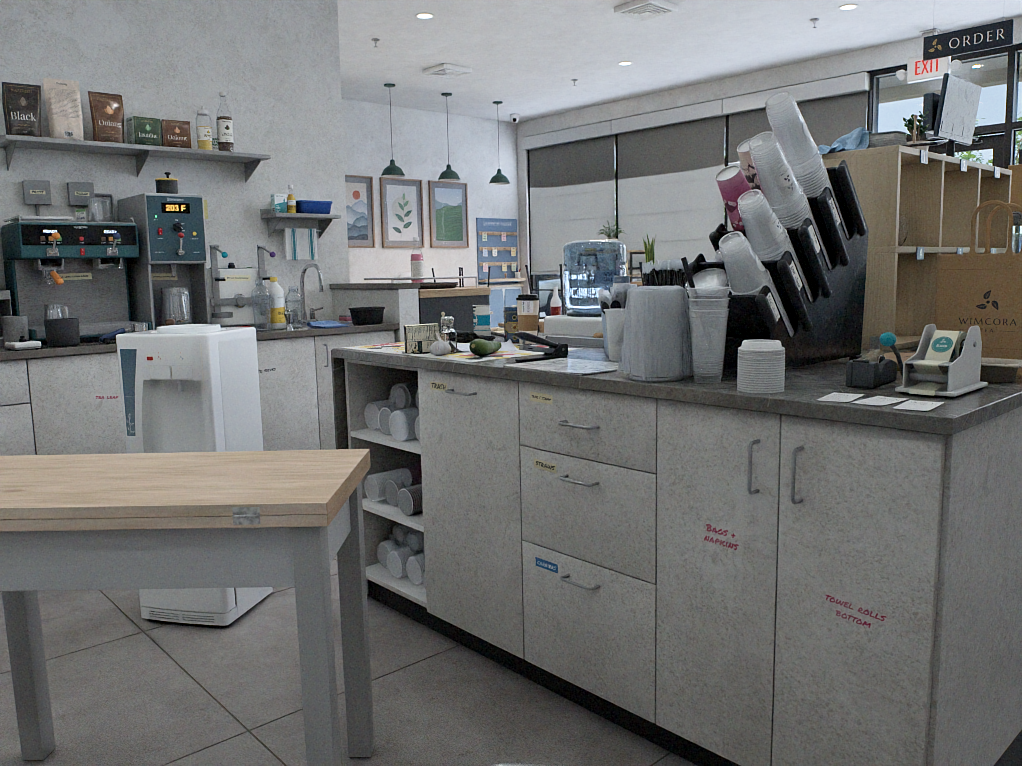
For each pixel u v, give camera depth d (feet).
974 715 5.146
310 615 5.009
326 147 14.624
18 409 9.804
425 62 22.480
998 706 5.497
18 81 11.294
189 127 12.456
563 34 20.064
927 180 8.211
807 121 23.335
